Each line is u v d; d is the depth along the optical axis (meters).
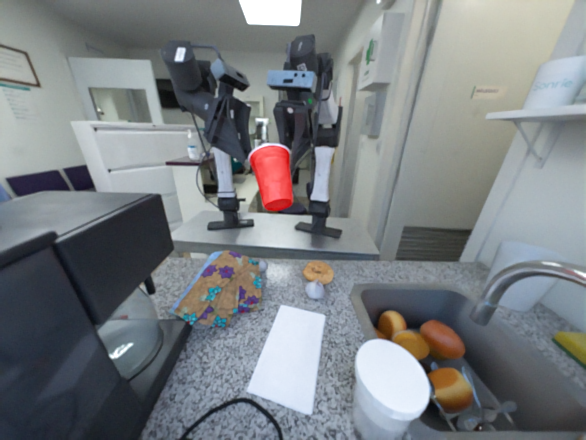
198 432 0.290
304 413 0.312
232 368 0.369
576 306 0.478
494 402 0.449
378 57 1.307
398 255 1.862
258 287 0.527
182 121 3.733
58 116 2.320
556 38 1.119
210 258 0.574
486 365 0.479
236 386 0.343
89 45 2.657
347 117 2.601
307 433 0.292
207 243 0.760
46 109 2.204
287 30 2.577
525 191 0.584
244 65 3.394
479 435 0.293
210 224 0.878
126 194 0.302
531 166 0.571
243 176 2.546
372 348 0.286
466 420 0.414
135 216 0.261
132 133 1.734
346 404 0.324
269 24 2.442
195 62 0.375
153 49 3.297
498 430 0.407
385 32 1.255
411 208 1.558
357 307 0.502
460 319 0.555
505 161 0.629
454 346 0.470
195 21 2.418
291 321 0.459
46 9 2.188
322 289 0.515
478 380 0.489
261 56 3.346
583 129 0.472
